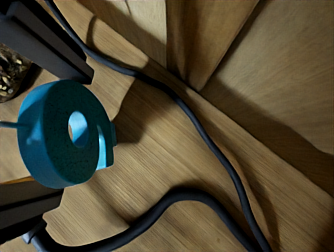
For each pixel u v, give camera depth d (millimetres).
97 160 82
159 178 115
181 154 117
